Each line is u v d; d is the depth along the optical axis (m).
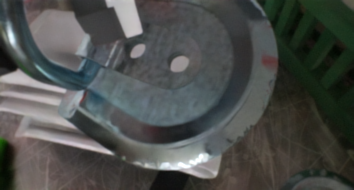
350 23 0.217
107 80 0.118
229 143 0.098
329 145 0.268
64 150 0.272
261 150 0.267
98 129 0.111
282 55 0.313
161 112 0.108
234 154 0.265
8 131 0.284
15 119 0.291
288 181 0.248
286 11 0.282
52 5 0.383
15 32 0.064
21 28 0.064
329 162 0.259
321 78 0.280
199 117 0.104
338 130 0.276
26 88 0.269
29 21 0.367
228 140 0.098
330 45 0.254
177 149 0.100
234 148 0.268
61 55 0.241
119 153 0.107
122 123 0.109
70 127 0.230
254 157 0.263
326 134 0.274
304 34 0.271
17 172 0.261
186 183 0.252
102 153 0.269
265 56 0.103
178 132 0.103
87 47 0.108
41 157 0.269
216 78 0.106
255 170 0.257
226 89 0.104
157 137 0.104
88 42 0.109
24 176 0.259
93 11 0.062
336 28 0.229
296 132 0.276
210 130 0.099
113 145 0.108
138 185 0.252
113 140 0.108
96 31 0.069
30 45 0.069
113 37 0.074
